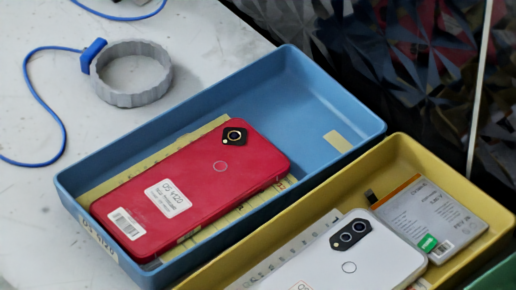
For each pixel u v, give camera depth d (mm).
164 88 1248
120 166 1193
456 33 1080
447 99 1132
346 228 1136
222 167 1181
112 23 1310
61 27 1308
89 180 1181
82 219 1141
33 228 1160
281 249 1137
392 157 1190
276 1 1254
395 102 1190
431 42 1111
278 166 1180
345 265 1114
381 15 1144
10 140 1221
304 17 1234
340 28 1200
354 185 1172
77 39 1298
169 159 1187
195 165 1182
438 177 1168
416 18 1110
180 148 1206
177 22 1310
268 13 1277
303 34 1249
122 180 1185
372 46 1175
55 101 1249
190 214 1150
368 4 1149
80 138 1221
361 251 1123
